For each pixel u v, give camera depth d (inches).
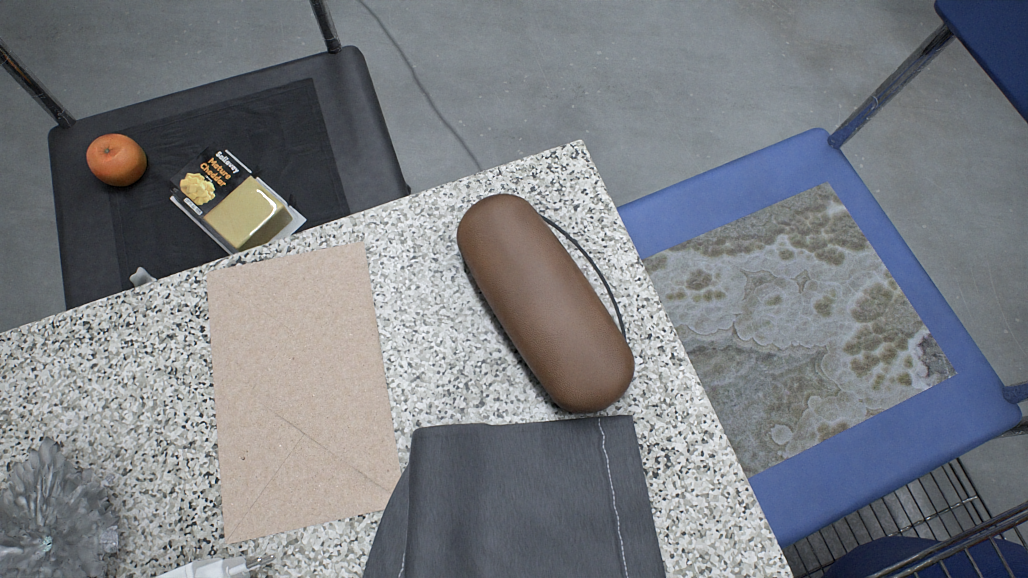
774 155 30.50
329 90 31.59
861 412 26.39
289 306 16.20
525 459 14.92
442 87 53.35
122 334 15.96
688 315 27.76
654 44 54.98
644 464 14.98
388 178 29.95
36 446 15.03
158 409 15.34
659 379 15.66
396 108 52.63
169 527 14.45
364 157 30.33
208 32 55.18
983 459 43.43
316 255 16.68
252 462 14.91
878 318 27.76
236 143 30.51
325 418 15.20
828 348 27.30
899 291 28.19
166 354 15.80
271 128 30.80
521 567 14.14
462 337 15.99
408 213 17.13
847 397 26.59
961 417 26.36
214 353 15.77
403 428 15.23
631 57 54.50
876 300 28.04
